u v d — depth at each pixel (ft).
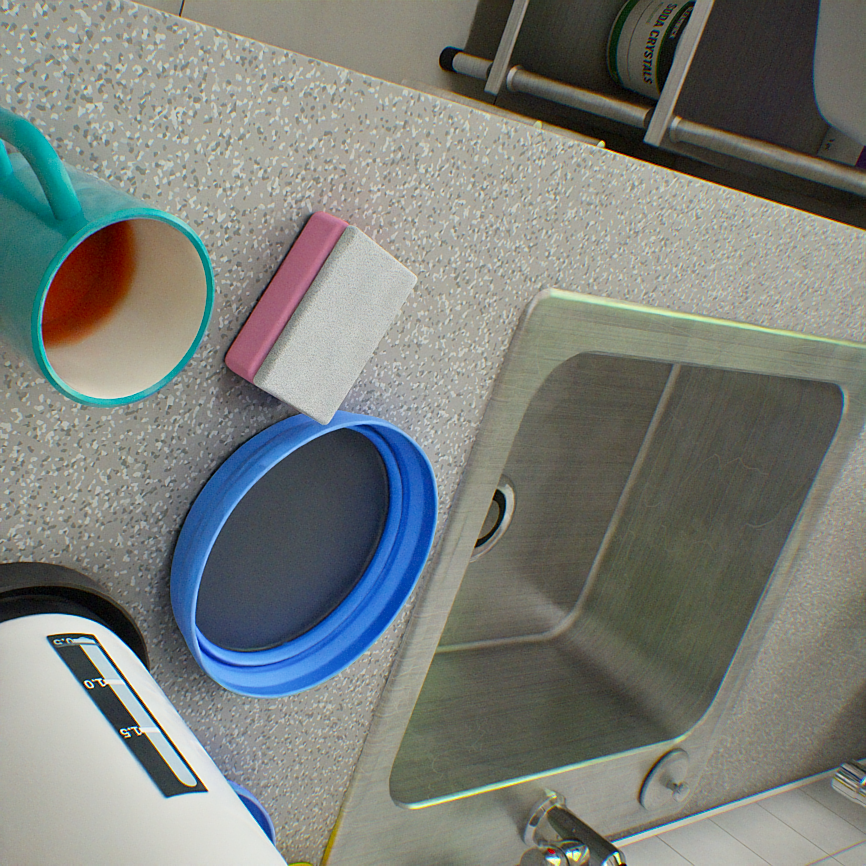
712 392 4.059
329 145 2.114
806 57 5.494
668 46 5.756
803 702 4.555
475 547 3.860
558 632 4.367
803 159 4.713
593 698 4.058
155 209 1.576
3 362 1.900
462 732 3.580
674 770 4.009
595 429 4.000
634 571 4.255
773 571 3.926
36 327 1.536
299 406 2.160
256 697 2.425
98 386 1.685
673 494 4.155
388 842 3.160
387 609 2.612
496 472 2.785
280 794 2.803
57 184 1.518
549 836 3.526
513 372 2.663
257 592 2.448
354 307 2.141
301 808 2.876
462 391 2.606
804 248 3.217
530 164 2.443
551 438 3.870
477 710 3.725
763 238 3.077
